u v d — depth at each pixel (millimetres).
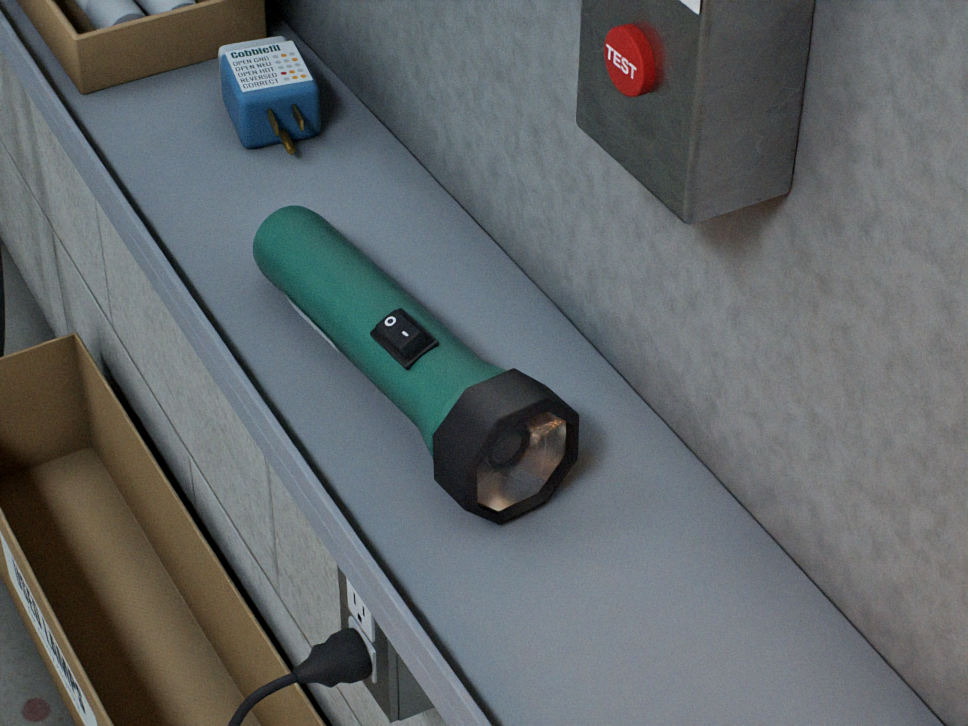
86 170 879
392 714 1126
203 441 1553
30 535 1814
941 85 513
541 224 784
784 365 641
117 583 1765
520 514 687
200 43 949
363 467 712
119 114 915
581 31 606
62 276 1918
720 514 693
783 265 621
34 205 1947
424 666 631
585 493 702
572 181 745
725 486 707
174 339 1536
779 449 661
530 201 787
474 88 802
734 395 679
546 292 800
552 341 774
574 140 732
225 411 1452
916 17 513
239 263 816
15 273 2166
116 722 1627
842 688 625
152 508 1743
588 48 606
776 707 618
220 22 947
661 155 585
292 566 1413
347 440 724
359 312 728
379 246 826
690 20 543
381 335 713
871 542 623
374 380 722
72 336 1821
